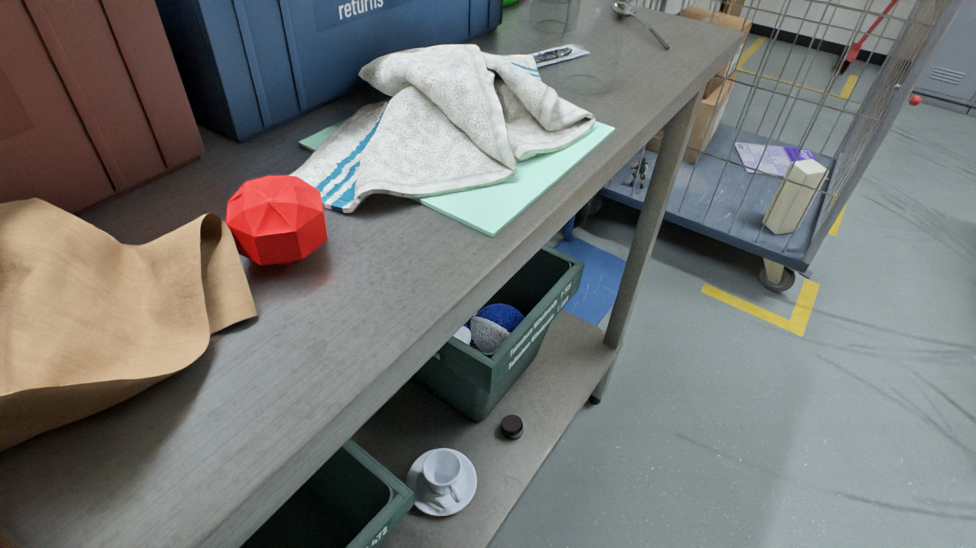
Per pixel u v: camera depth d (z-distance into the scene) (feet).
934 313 5.334
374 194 1.370
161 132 1.306
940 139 8.201
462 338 3.274
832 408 4.431
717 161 6.183
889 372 4.745
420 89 1.446
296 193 1.079
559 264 3.303
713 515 3.721
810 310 5.273
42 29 1.028
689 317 5.119
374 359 0.987
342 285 1.123
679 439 4.148
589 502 3.747
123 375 0.917
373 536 2.137
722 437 4.180
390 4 1.738
